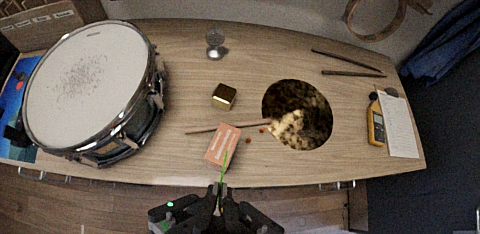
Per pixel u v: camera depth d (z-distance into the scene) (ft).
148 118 1.381
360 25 2.166
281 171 1.597
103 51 1.140
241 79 1.863
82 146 0.889
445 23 1.695
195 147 1.528
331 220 4.374
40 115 0.861
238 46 2.025
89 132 0.923
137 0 1.699
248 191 4.293
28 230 2.533
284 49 2.149
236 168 1.533
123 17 1.877
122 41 1.203
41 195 3.000
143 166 1.380
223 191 0.672
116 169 1.317
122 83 1.082
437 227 2.007
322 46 2.331
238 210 0.593
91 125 0.940
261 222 0.524
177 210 0.498
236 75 1.869
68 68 1.029
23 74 1.299
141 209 3.636
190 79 1.753
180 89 1.694
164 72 1.631
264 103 1.799
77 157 0.954
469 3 1.241
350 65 2.316
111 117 0.989
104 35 1.194
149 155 1.423
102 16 1.684
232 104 1.714
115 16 1.830
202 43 1.949
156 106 1.380
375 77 2.361
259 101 1.808
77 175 1.206
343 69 2.248
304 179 1.609
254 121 1.651
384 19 1.996
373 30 2.216
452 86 2.066
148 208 3.683
